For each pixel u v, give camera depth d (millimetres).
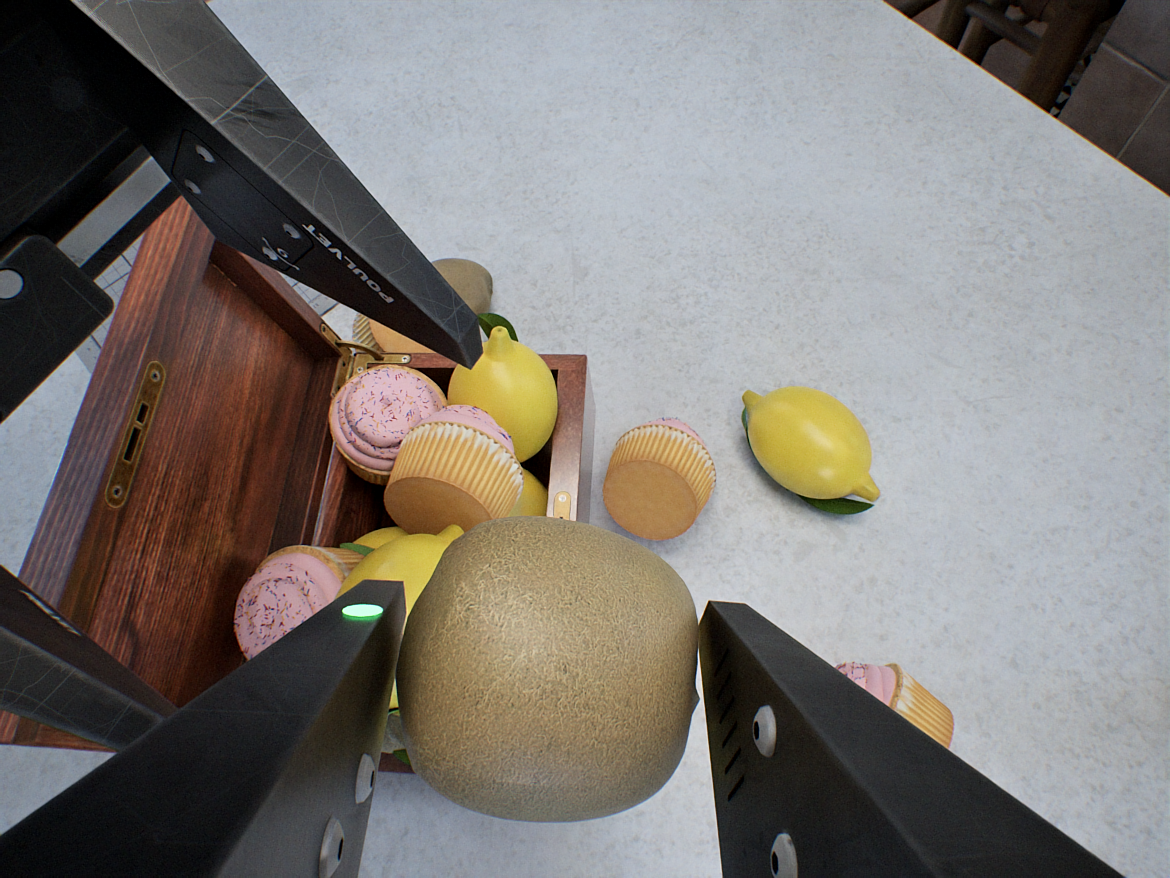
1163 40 643
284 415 418
